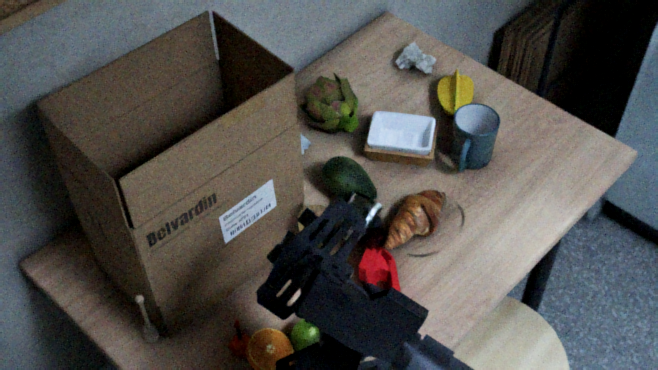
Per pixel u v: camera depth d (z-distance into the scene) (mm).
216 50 1436
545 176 1460
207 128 1030
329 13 1630
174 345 1243
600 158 1488
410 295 1298
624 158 1488
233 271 1271
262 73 1169
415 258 1345
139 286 1178
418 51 1652
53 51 1174
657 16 2485
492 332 1589
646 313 2134
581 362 2043
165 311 1199
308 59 1661
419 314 782
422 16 1916
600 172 1466
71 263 1343
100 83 1114
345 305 791
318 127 1504
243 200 1178
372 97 1597
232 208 1169
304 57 1647
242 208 1188
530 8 2363
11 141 1205
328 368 889
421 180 1456
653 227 2160
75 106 1106
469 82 1562
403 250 1356
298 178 1251
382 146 1448
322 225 919
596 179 1455
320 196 1433
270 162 1172
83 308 1287
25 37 1126
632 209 2177
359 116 1563
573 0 1990
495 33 2274
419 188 1444
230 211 1170
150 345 1243
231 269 1264
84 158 1009
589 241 2288
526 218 1398
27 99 1186
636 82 1927
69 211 1377
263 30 1503
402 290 1304
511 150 1502
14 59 1132
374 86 1618
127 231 1049
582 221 2334
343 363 897
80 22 1182
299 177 1252
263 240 1282
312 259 869
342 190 1386
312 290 799
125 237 1075
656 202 2102
